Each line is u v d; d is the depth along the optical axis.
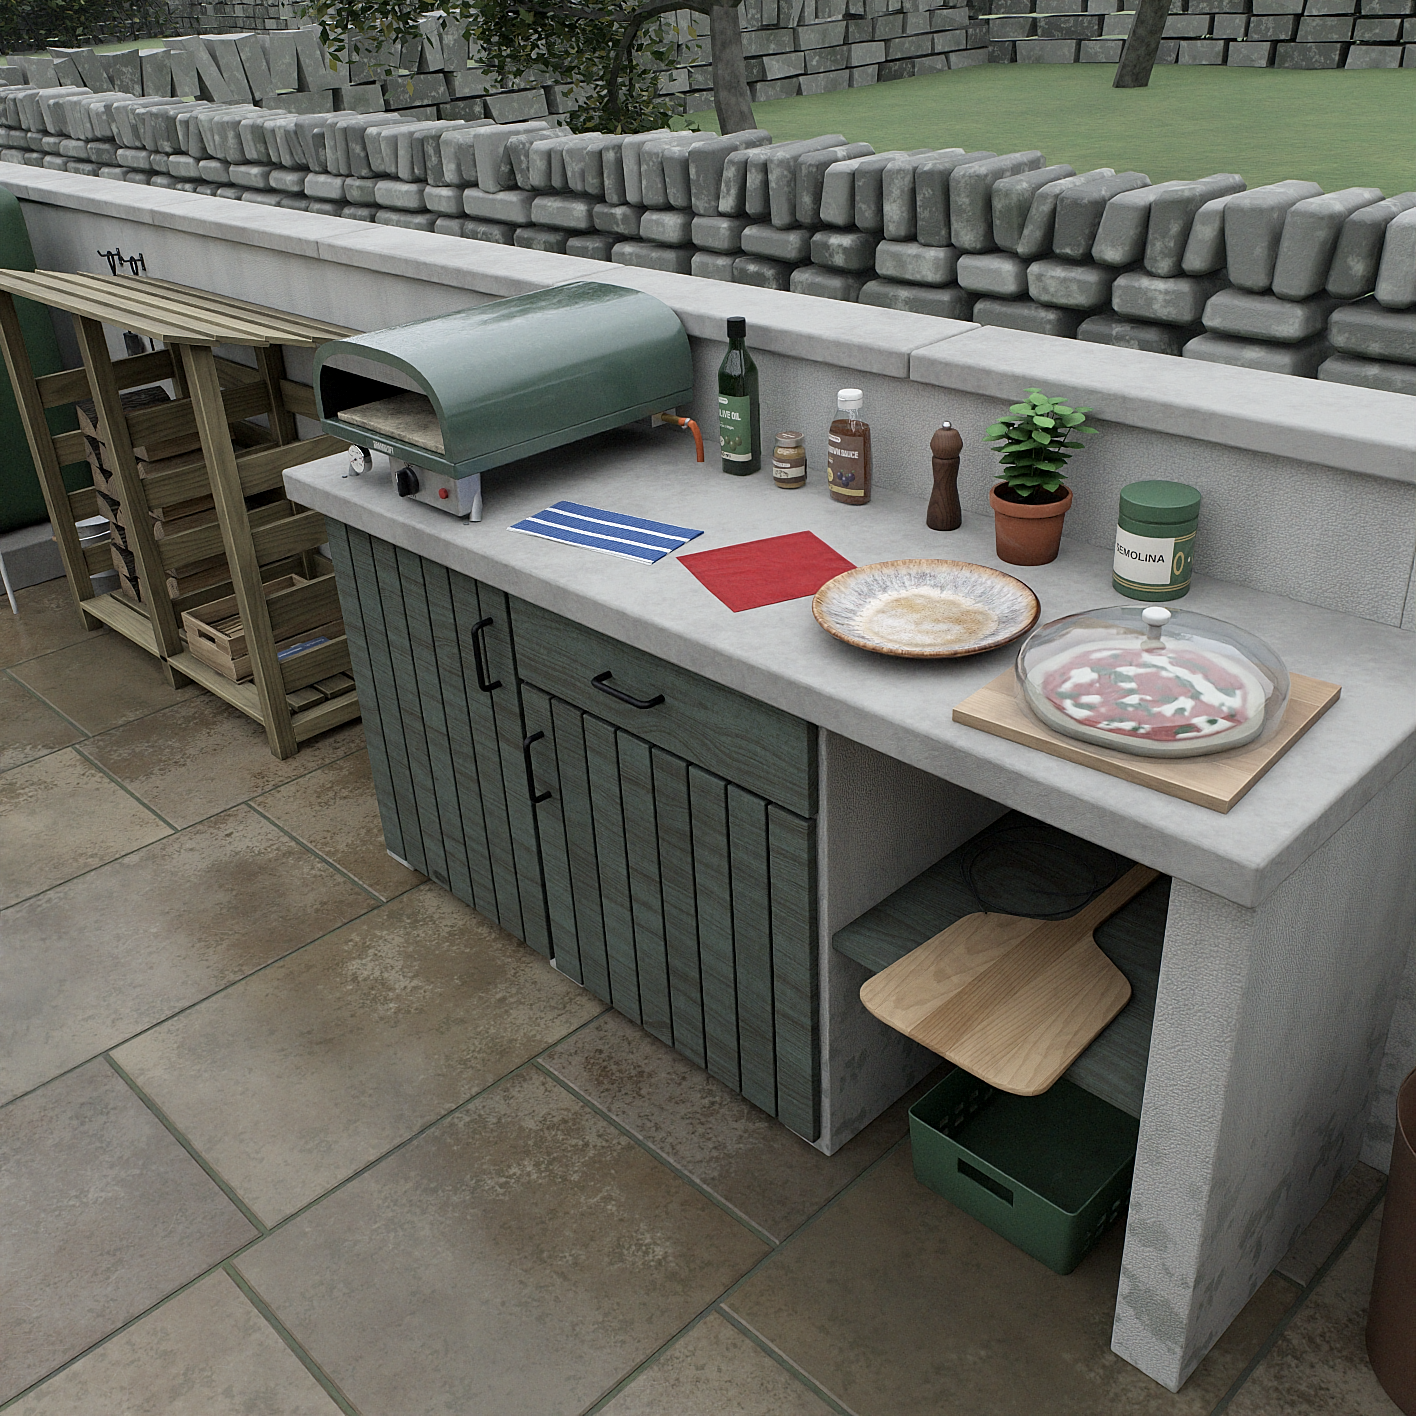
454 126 5.891
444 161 5.813
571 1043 2.552
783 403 2.521
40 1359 2.027
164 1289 2.124
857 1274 2.083
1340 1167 2.144
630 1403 1.919
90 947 2.877
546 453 2.672
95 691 3.898
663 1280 2.092
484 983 2.713
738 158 4.707
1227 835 1.461
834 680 1.806
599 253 5.335
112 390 3.505
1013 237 4.037
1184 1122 1.694
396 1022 2.627
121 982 2.773
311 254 3.446
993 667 1.815
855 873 2.070
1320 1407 1.862
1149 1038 1.853
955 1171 2.143
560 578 2.142
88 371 3.480
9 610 4.427
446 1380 1.964
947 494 2.206
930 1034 1.863
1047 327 4.048
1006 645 1.868
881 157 4.400
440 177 5.912
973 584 1.988
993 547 2.161
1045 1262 2.073
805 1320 2.019
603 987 2.569
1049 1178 2.215
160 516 3.814
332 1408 1.935
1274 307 3.579
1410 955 2.024
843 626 1.892
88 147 8.186
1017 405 2.011
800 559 2.154
